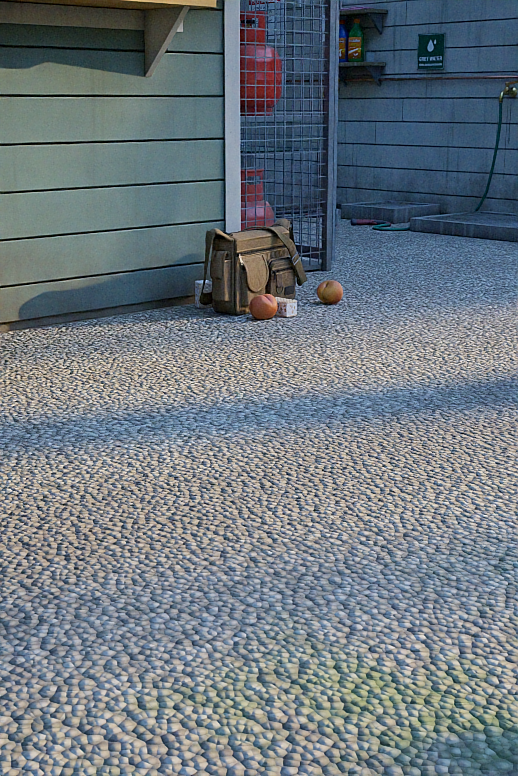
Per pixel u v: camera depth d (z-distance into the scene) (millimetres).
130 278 3710
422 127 6741
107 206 3596
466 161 6552
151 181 3696
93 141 3534
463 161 6567
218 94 3819
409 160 6855
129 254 3688
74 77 3429
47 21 3323
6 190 3343
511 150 6319
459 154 6580
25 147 3360
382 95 6923
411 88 6753
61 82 3402
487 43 6316
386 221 6294
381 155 7008
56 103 3402
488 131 6407
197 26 3708
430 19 6571
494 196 6451
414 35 6671
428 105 6683
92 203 3555
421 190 6825
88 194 3539
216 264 3621
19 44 3286
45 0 3218
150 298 3781
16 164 3350
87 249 3574
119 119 3565
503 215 6289
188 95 3736
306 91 7378
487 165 6451
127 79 3560
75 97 3443
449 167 6647
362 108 7058
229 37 3795
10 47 3269
